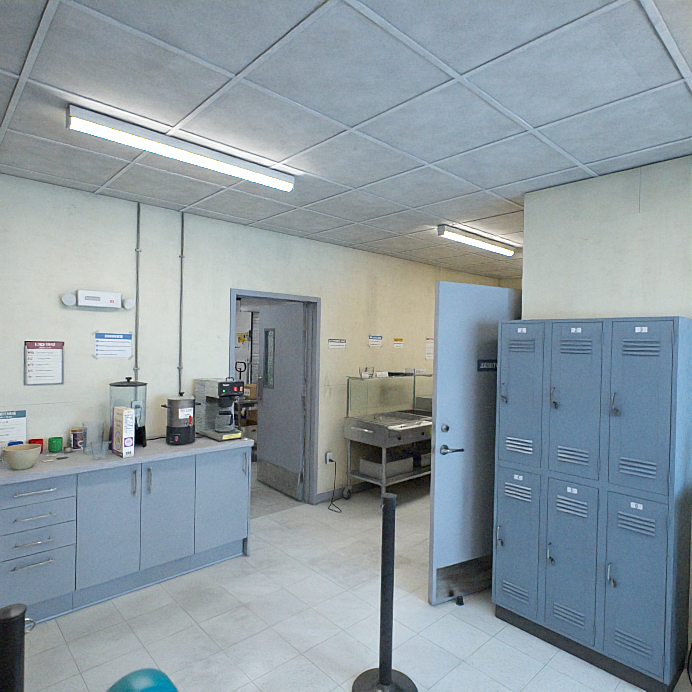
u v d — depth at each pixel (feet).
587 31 4.911
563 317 9.483
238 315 42.782
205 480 10.853
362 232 14.062
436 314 9.596
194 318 12.500
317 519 14.211
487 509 10.281
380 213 11.962
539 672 7.742
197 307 12.551
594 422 7.863
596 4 4.522
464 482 9.949
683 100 6.233
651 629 7.227
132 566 9.768
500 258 17.803
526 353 8.758
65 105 6.708
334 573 10.916
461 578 9.955
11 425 9.751
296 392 15.919
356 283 16.620
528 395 8.722
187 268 12.337
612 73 5.653
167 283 11.981
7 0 4.630
